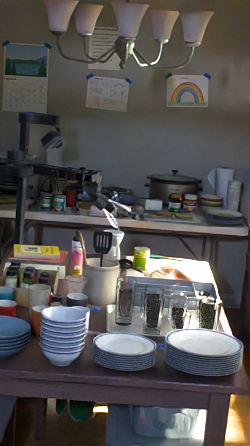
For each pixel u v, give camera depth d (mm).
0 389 2882
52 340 2806
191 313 3478
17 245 4272
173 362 2869
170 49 5794
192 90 5848
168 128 5904
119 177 5975
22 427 4053
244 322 5632
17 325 2983
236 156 5942
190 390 2808
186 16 3228
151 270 4121
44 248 4255
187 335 3015
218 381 2840
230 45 5787
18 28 5770
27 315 3339
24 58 5809
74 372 2819
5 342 2826
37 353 2958
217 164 5954
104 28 5766
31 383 2877
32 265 4040
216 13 5745
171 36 5777
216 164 5954
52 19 3224
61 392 2883
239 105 5870
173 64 5815
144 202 5851
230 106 5871
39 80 5839
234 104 5868
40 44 5791
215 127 5901
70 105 5874
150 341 2956
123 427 3229
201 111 5879
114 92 5853
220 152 5936
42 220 5322
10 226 6050
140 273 4054
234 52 5797
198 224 5289
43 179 5980
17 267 3588
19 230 4533
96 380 2802
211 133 5910
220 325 3354
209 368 2824
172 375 2860
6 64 5818
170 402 2889
